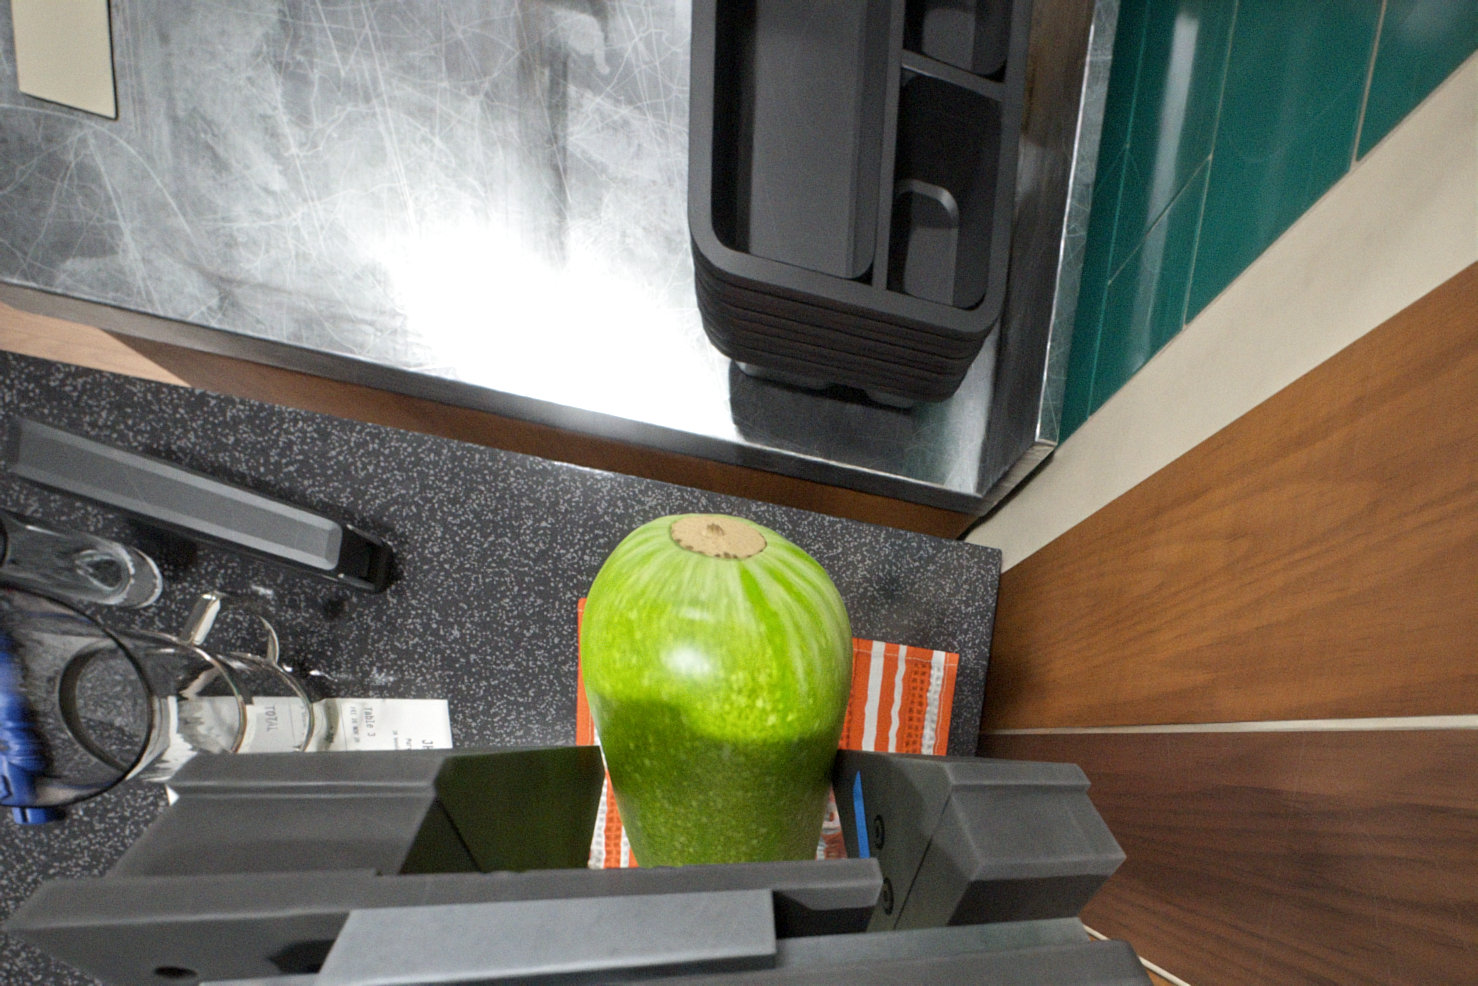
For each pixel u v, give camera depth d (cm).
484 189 31.4
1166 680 24.8
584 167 32.2
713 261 25.7
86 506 28.5
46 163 27.7
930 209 31.3
